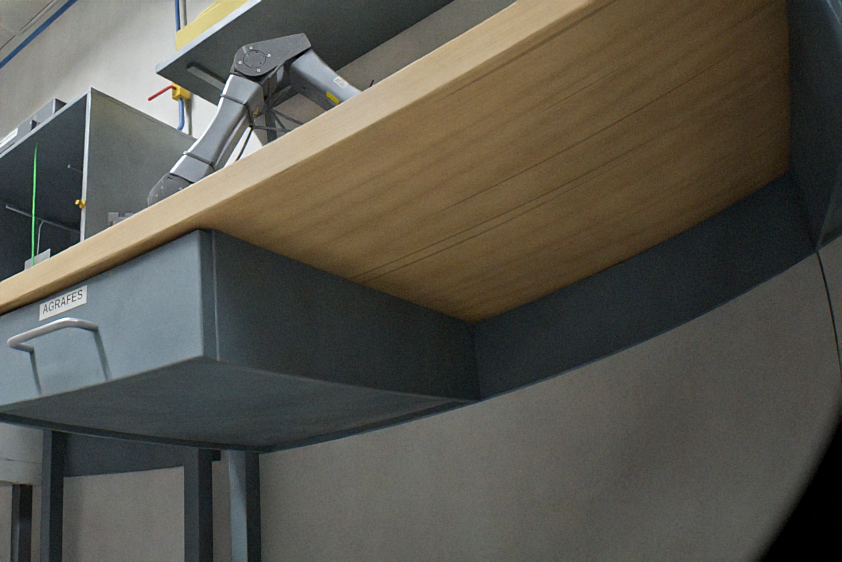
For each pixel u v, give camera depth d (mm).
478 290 851
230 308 632
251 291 662
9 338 769
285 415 889
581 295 850
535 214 665
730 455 562
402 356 798
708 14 399
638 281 781
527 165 579
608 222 697
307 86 1101
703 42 426
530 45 441
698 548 528
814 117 395
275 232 676
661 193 643
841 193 419
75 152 1698
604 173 597
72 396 727
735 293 641
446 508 894
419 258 745
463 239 707
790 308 571
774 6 380
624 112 508
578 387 817
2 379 815
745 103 494
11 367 810
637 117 514
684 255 732
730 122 522
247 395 764
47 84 2520
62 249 1967
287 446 1154
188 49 1420
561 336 850
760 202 649
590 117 515
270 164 596
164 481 1379
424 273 785
